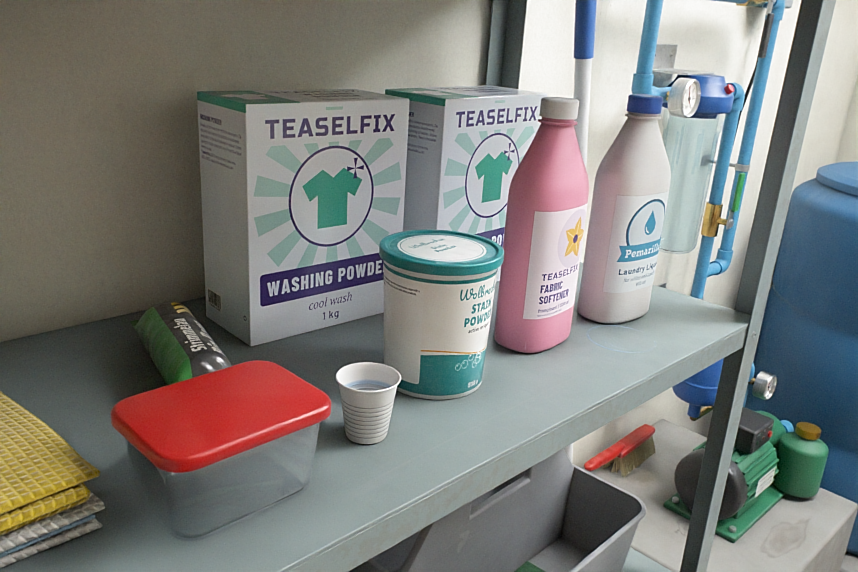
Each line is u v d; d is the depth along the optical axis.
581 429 0.683
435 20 1.021
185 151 0.824
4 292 0.736
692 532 1.050
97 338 0.753
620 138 0.824
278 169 0.717
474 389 0.693
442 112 0.828
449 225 0.885
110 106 0.756
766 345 1.943
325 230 0.774
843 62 2.104
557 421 0.653
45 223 0.744
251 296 0.739
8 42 0.679
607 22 1.293
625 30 1.337
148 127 0.788
